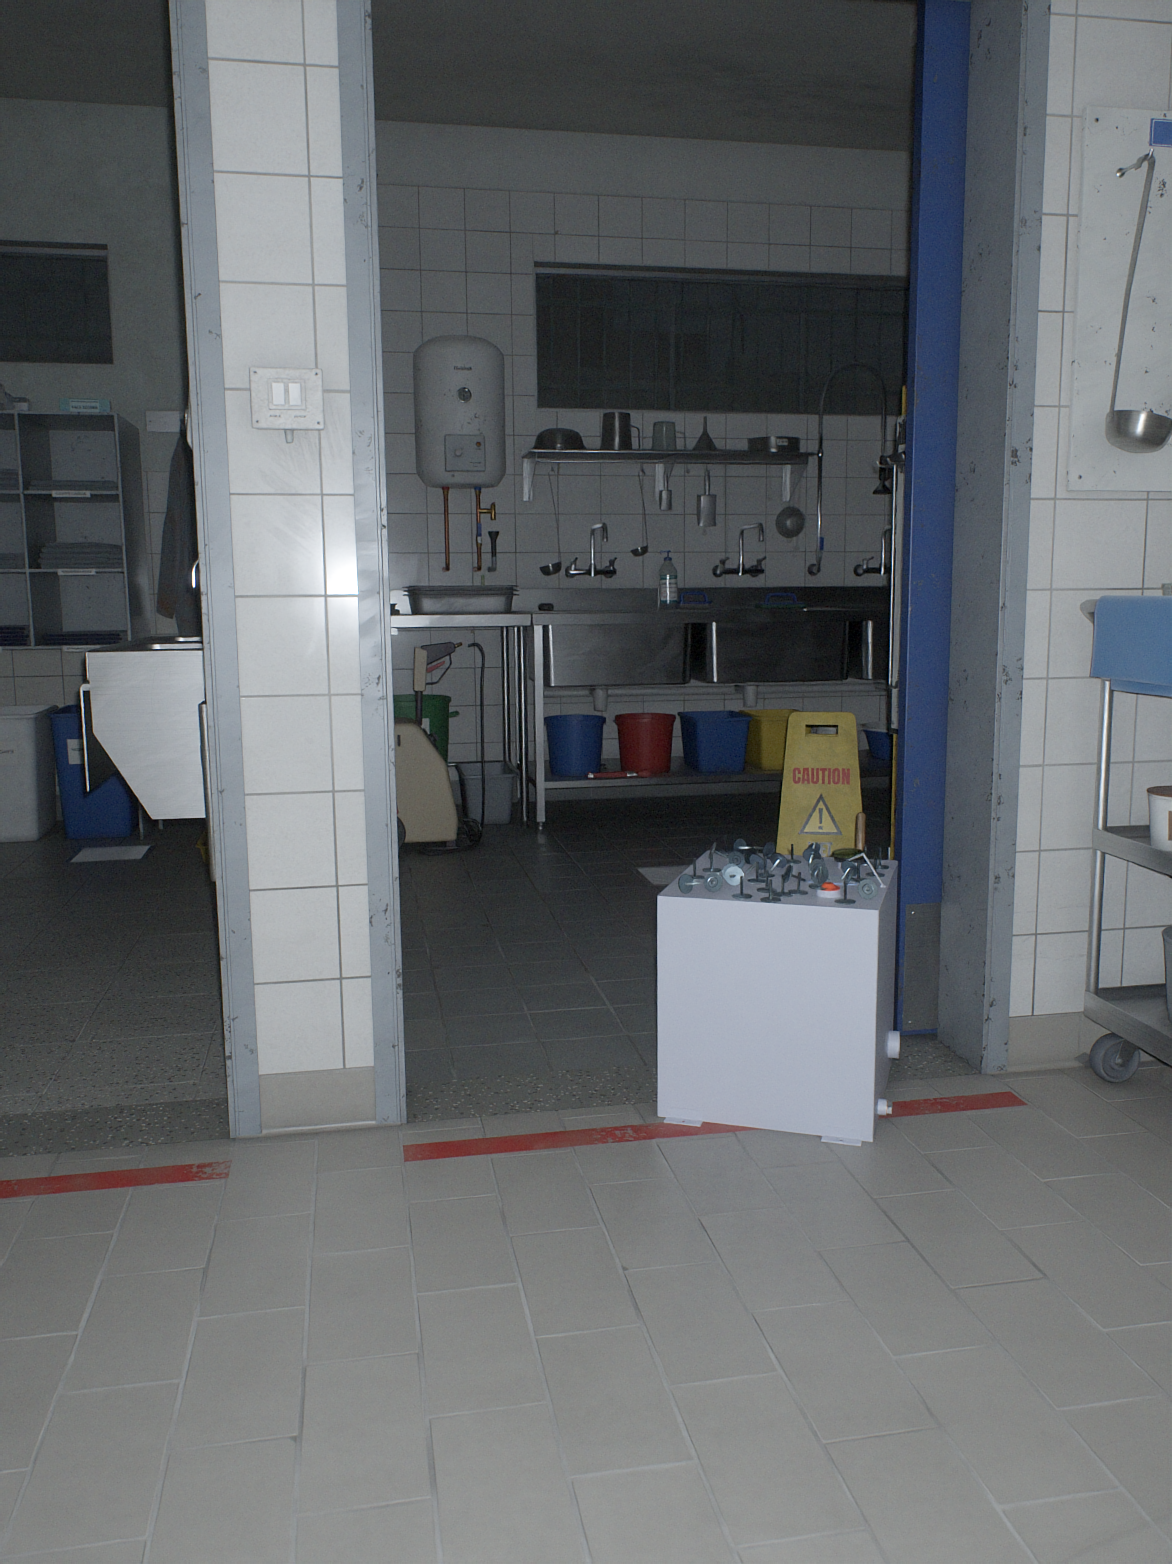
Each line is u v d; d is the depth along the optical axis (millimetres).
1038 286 2418
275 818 2295
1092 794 2600
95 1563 1329
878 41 4745
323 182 2157
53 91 5155
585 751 5470
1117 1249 1940
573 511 5898
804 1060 2340
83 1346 1712
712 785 6218
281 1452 1499
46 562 5015
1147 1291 1825
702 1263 1913
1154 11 2388
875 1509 1398
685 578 6044
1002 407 2458
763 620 5416
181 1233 2012
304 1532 1371
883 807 5831
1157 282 2450
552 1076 2647
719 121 5546
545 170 5660
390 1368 1659
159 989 3247
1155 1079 2605
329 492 2231
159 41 4695
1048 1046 2665
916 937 2810
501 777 5432
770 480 6054
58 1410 1579
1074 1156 2257
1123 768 2604
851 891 2401
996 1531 1364
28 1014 3063
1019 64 2353
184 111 2097
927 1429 1532
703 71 5008
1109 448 2480
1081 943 2644
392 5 4421
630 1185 2161
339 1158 2273
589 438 5864
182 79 2090
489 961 3469
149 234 5394
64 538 5492
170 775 2712
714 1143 2322
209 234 2131
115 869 4657
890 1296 1817
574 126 5592
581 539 5924
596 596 5955
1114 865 2633
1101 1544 1345
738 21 4568
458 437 5335
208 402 2169
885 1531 1366
